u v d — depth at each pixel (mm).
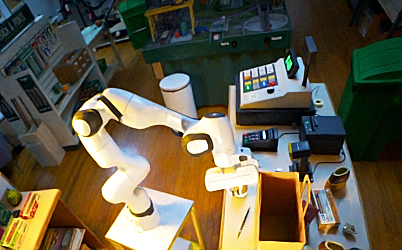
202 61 2366
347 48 2894
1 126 3281
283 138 1228
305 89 1079
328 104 1268
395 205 1776
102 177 2796
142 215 1293
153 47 2345
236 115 1283
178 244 1787
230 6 2480
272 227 1021
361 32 2950
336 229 938
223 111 2824
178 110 2512
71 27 2780
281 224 1016
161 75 2637
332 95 2539
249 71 1340
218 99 2784
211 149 827
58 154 3111
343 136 988
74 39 2920
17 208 1556
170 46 2254
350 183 1010
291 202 932
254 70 1323
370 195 1878
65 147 3171
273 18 2156
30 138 2766
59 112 2703
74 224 1877
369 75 1466
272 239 997
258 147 1216
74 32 2835
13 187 1682
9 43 2371
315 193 994
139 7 3731
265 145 1193
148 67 3873
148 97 3370
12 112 2686
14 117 2764
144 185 2569
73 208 2691
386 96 1513
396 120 1636
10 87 2381
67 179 2956
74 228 1854
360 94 1570
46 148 2895
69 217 1789
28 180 3201
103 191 1097
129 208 1325
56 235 1873
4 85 2363
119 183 1082
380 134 1772
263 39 2012
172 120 903
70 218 1800
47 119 2760
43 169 3213
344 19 3246
